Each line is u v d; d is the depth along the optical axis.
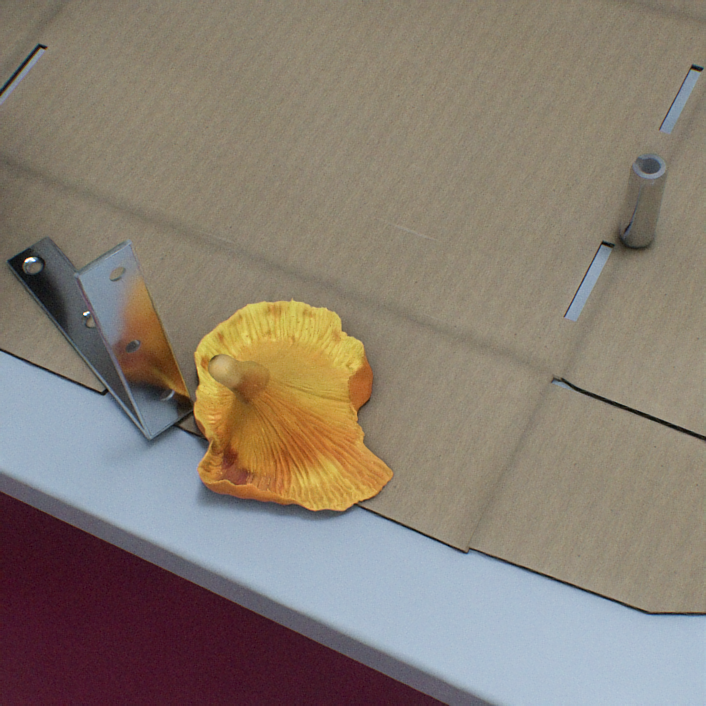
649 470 0.422
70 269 0.481
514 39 0.526
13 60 0.542
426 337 0.456
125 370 0.402
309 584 0.414
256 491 0.422
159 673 1.231
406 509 0.422
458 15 0.535
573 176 0.487
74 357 0.463
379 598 0.410
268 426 0.419
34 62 0.544
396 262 0.473
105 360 0.459
